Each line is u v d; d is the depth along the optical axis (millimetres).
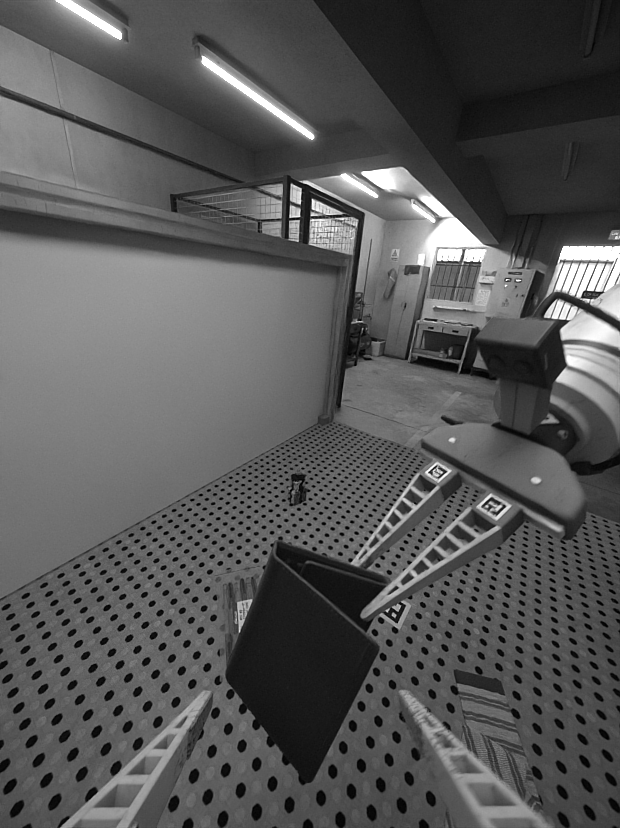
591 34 1394
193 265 665
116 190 2408
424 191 4087
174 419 743
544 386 197
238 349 844
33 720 409
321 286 1072
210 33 1689
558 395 230
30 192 412
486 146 2268
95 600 564
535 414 219
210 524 757
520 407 223
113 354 587
